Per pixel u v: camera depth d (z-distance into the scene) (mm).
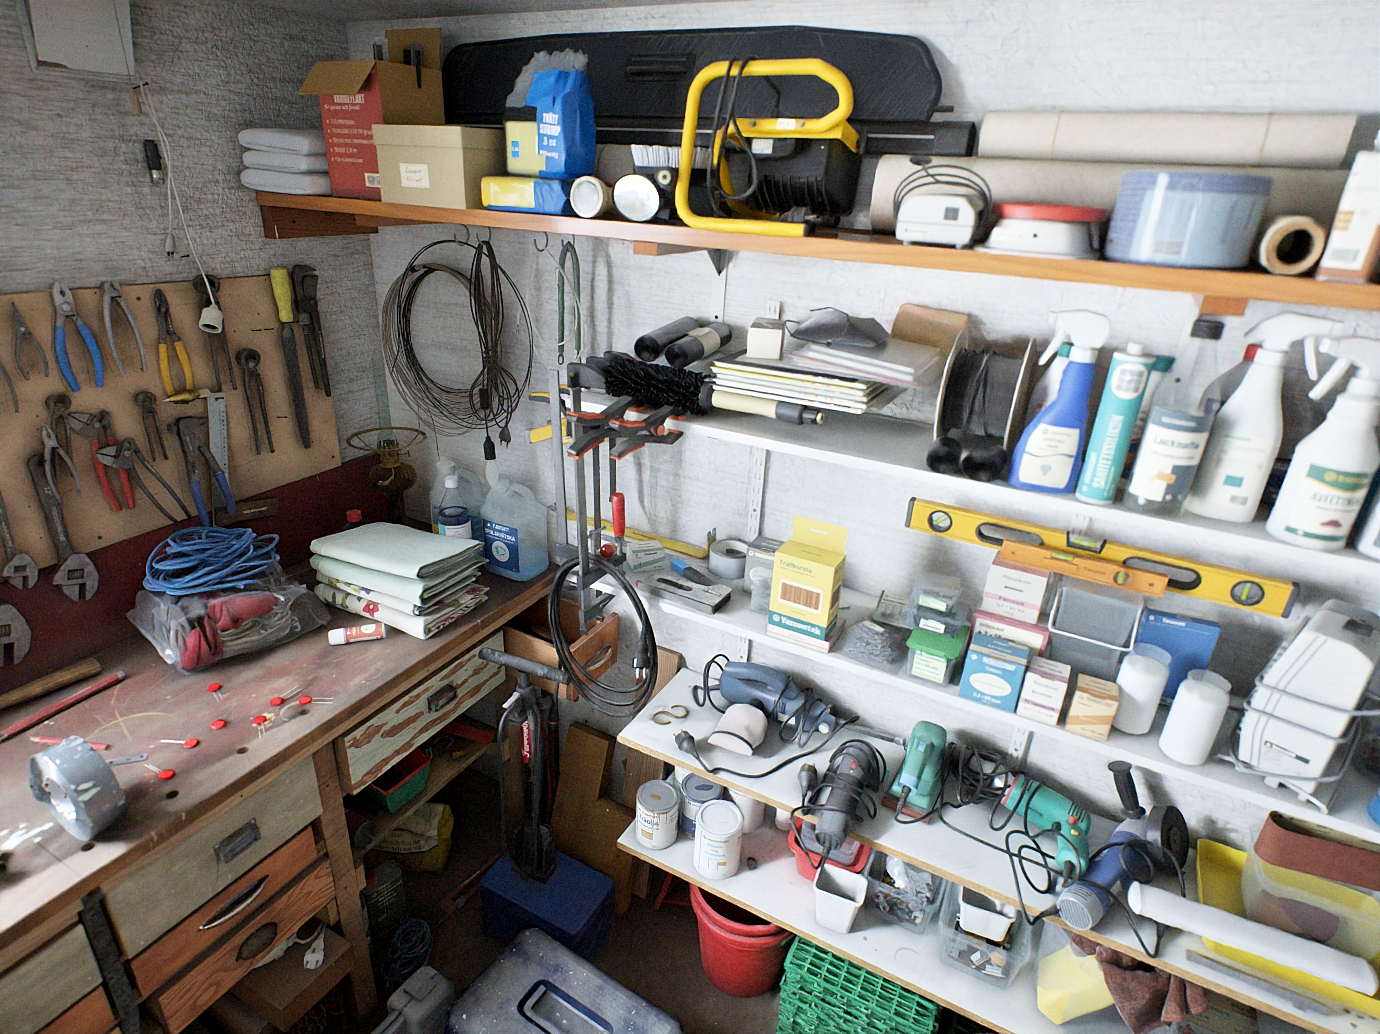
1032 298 1320
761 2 1366
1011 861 1378
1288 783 1140
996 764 1558
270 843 1429
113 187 1477
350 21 1792
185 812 1247
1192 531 1071
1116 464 1100
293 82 1733
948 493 1504
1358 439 965
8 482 1421
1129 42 1145
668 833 1827
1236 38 1088
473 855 2267
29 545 1474
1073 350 1097
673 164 1341
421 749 2006
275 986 1544
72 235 1438
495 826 2369
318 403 1955
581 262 1722
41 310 1405
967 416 1264
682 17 1439
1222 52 1100
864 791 1514
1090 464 1118
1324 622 1094
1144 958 1294
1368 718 1294
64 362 1442
